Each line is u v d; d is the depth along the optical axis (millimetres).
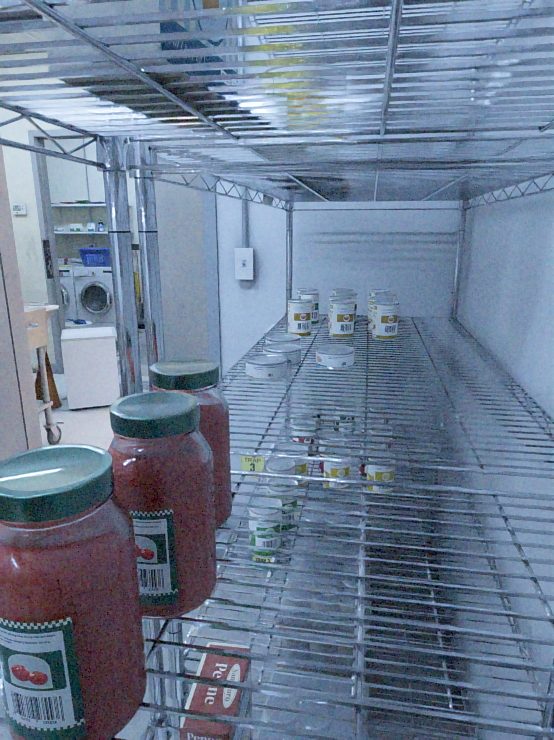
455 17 241
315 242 1887
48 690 275
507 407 1168
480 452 1409
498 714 1125
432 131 503
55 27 249
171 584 386
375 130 511
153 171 617
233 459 2188
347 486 1419
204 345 4319
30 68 4169
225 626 392
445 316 1877
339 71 323
